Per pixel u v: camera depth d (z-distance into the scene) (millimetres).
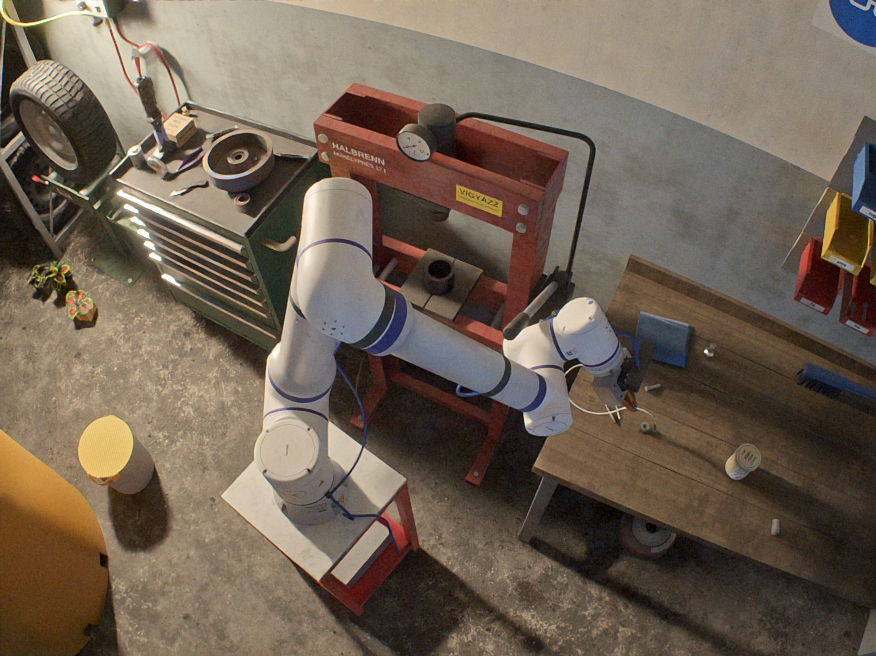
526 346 1424
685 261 1789
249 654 2101
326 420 1527
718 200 1558
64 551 1922
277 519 1604
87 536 2150
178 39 2041
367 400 2637
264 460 1398
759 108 1286
